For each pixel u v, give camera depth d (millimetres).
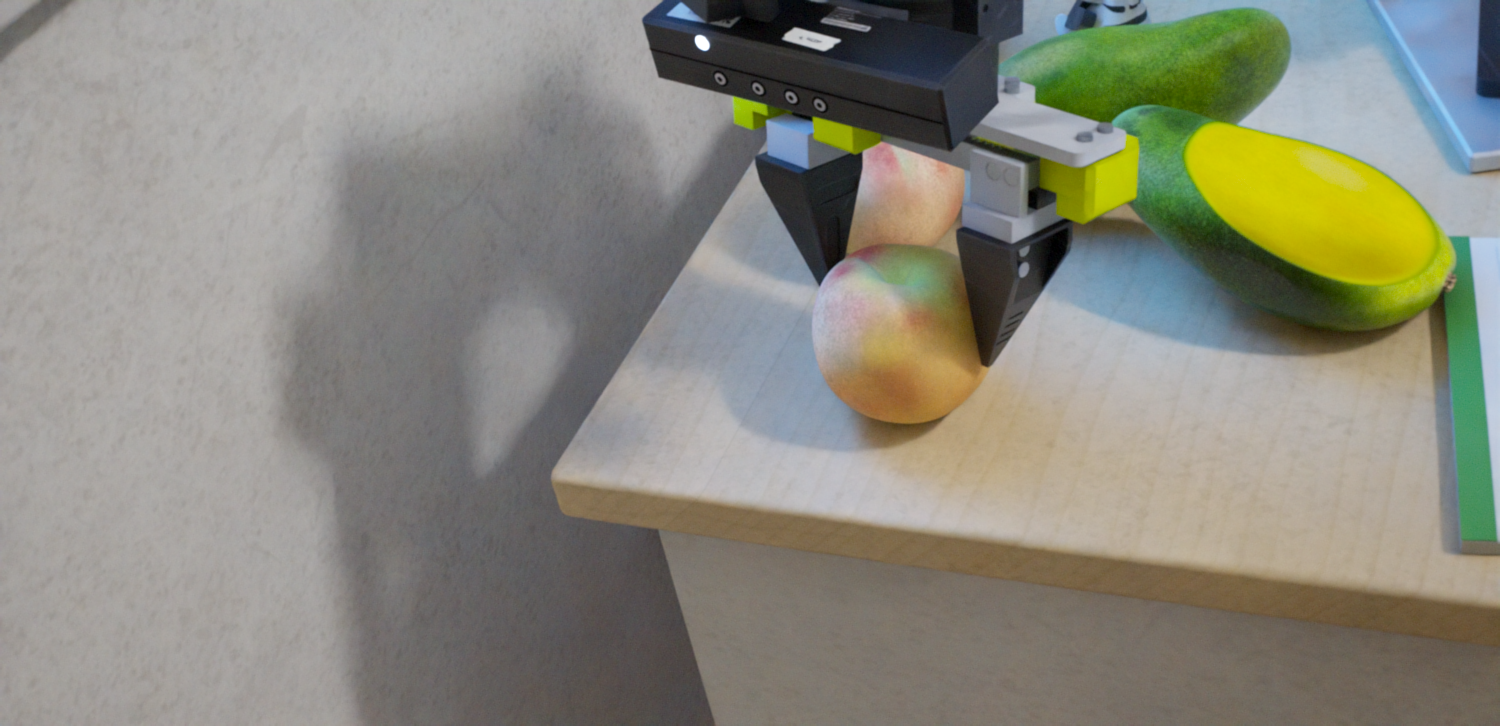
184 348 724
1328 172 690
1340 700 653
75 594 678
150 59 687
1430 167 759
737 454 695
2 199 624
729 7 588
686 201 1152
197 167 720
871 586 709
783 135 680
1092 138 594
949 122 550
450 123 890
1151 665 679
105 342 681
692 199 1160
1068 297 734
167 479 722
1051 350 710
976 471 663
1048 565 635
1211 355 690
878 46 564
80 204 660
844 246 705
